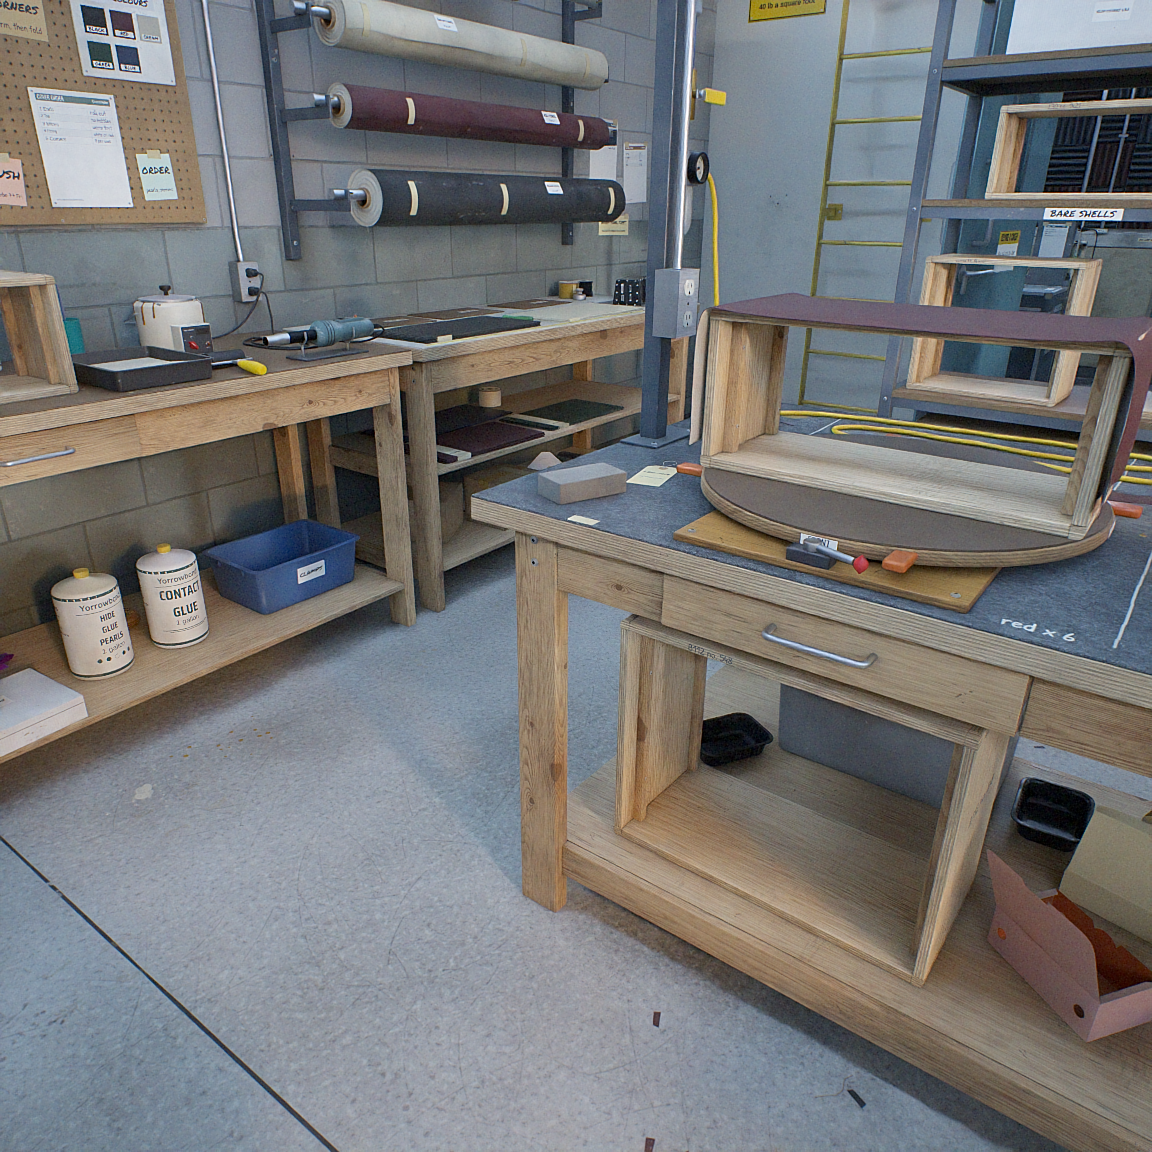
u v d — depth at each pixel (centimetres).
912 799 181.0
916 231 275.7
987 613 101.8
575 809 177.2
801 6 433.3
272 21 263.2
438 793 207.2
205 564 296.6
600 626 289.7
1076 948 123.7
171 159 252.5
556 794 160.9
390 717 237.5
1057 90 281.5
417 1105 135.6
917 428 186.3
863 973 139.9
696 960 162.0
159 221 254.1
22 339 199.3
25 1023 148.5
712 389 135.9
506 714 239.4
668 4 144.8
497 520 139.9
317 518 323.4
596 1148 129.6
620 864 162.6
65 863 184.4
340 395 242.8
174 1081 139.0
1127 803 180.4
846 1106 136.0
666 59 148.0
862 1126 133.0
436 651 272.7
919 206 272.9
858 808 178.2
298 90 281.2
